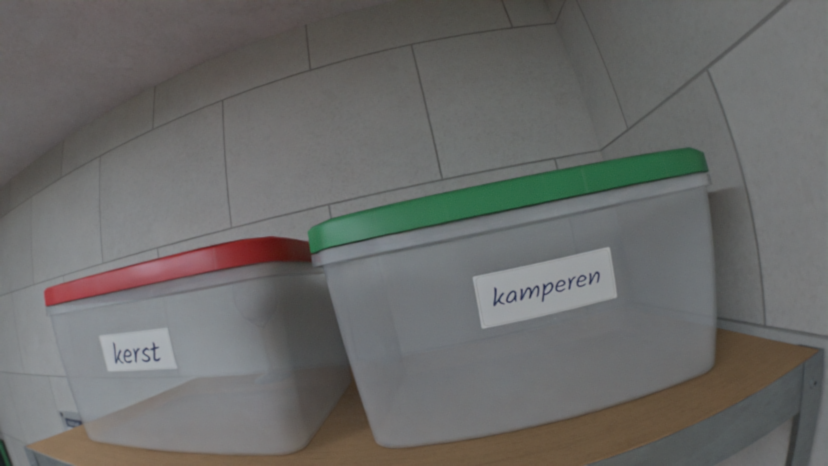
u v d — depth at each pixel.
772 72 0.204
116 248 0.733
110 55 0.579
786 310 0.237
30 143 0.717
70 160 0.780
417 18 0.692
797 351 0.191
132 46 0.587
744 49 0.230
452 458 0.245
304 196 0.687
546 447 0.227
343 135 0.688
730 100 0.276
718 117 0.304
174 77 0.749
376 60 0.693
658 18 0.349
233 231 0.698
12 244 0.803
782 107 0.205
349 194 0.678
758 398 0.176
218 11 0.594
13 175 0.818
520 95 0.659
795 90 0.182
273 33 0.719
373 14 0.703
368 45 0.698
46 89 0.561
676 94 0.369
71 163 0.778
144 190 0.733
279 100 0.709
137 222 0.729
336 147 0.687
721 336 0.304
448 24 0.684
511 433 0.264
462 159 0.661
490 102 0.663
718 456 0.177
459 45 0.678
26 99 0.547
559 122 0.647
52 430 0.737
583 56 0.593
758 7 0.188
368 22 0.702
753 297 0.291
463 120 0.666
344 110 0.692
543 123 0.650
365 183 0.676
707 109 0.319
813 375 0.166
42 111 0.624
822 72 0.143
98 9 0.444
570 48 0.634
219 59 0.737
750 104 0.248
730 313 0.334
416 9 0.694
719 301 0.356
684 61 0.332
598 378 0.324
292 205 0.688
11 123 0.586
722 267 0.345
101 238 0.742
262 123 0.709
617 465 0.187
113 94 0.714
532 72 0.659
